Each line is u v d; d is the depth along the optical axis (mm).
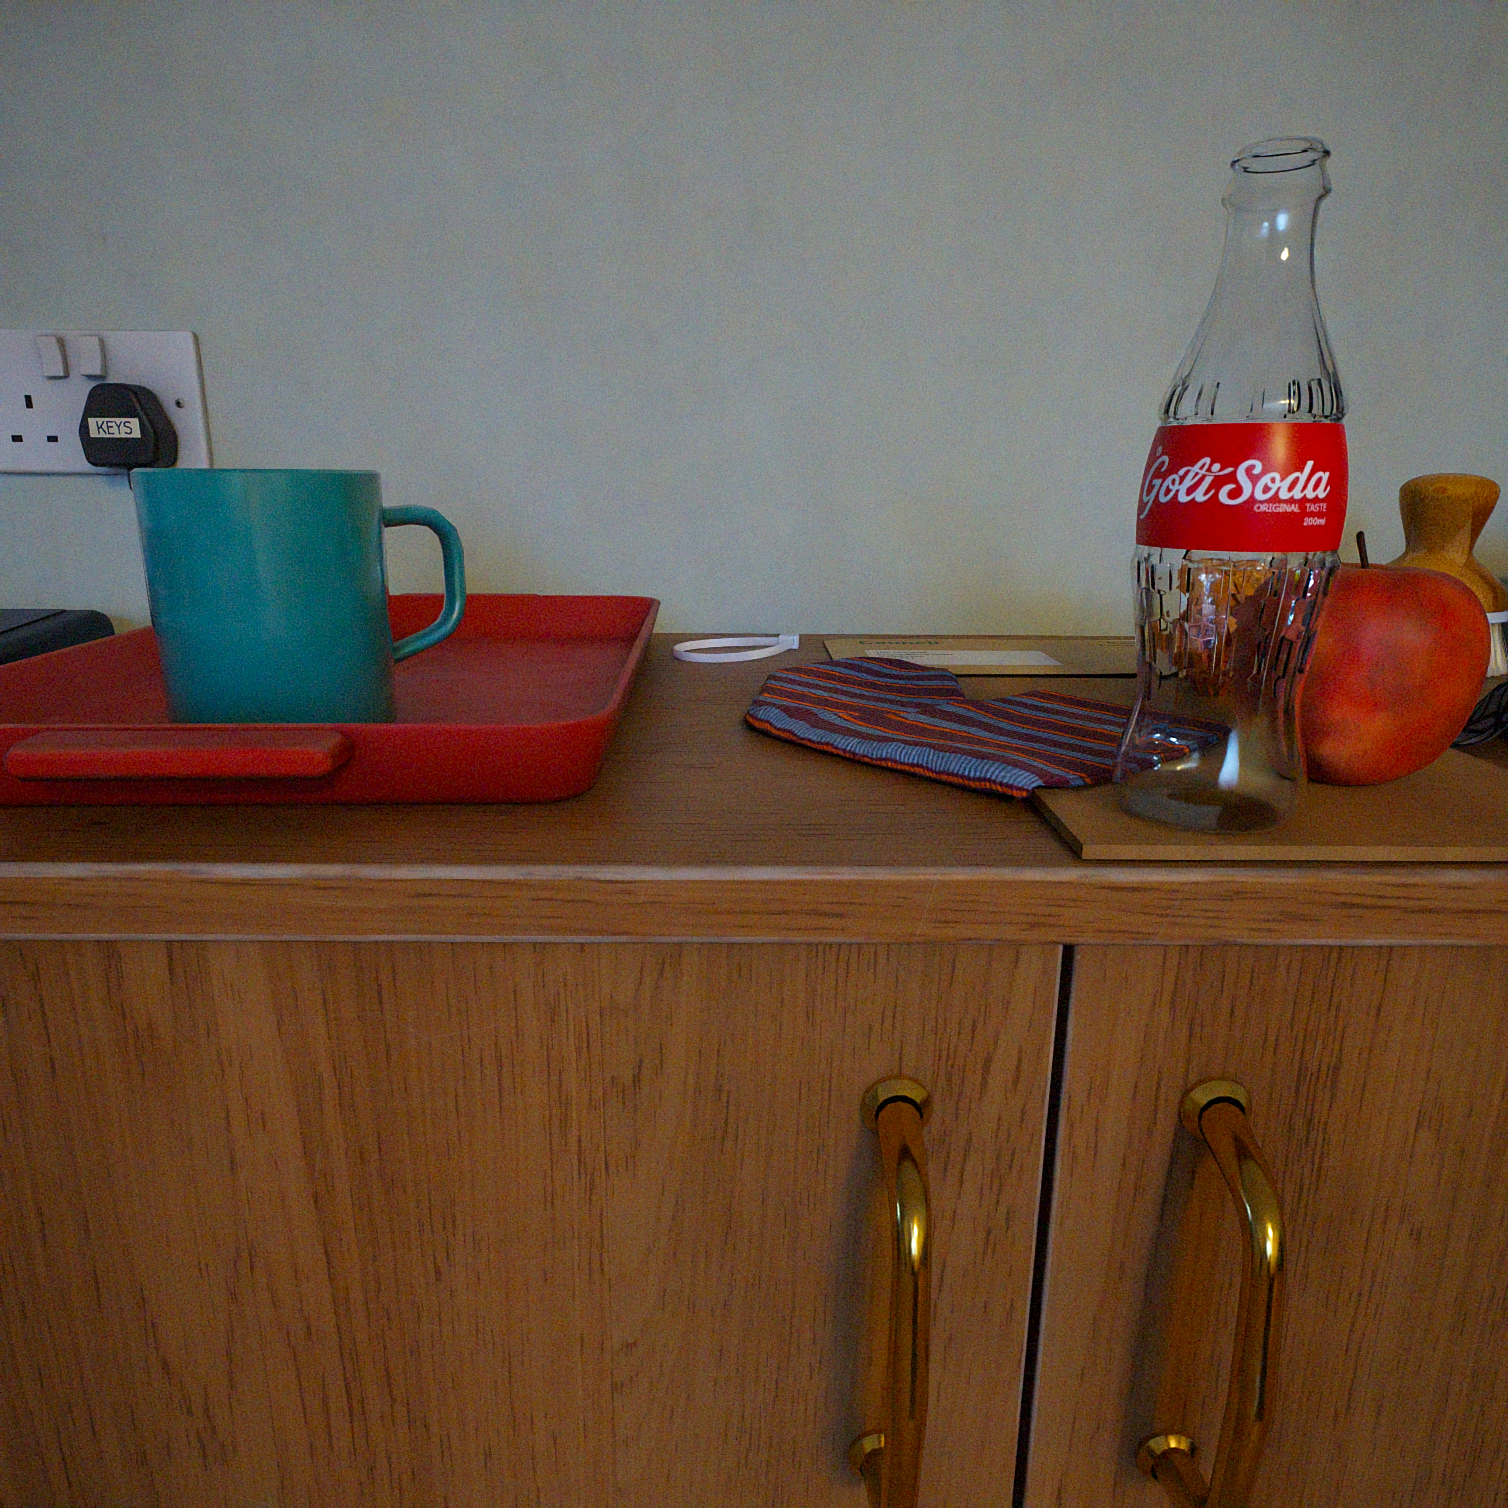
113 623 693
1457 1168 310
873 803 327
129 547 681
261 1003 294
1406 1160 309
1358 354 654
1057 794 322
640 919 275
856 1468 332
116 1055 298
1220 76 614
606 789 339
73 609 691
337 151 622
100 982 292
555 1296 320
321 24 605
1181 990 294
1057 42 609
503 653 569
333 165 624
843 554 684
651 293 643
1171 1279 319
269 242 634
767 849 286
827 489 674
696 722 432
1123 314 647
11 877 271
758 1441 335
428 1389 329
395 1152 306
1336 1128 306
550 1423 332
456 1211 312
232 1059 298
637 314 646
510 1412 331
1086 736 378
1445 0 605
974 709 411
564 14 604
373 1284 318
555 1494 340
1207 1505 295
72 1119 303
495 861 276
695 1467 337
